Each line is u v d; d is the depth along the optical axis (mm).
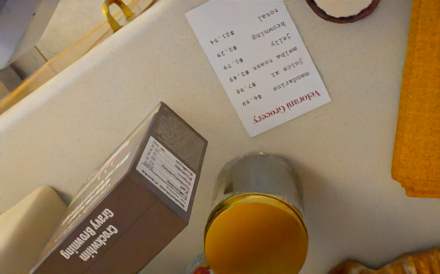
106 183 476
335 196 586
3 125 587
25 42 343
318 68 551
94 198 471
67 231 462
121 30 565
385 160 573
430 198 581
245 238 499
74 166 593
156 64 559
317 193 586
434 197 570
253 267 506
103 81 566
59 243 458
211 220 499
